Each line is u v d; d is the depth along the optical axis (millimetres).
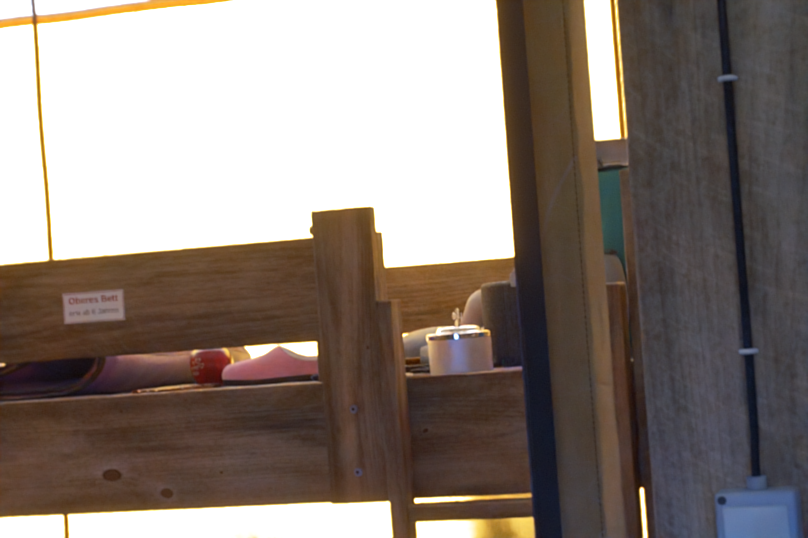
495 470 3040
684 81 1575
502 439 3037
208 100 4225
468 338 3182
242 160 4197
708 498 1566
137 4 4268
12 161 4343
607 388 1550
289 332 3139
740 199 1554
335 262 3084
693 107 1572
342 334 3079
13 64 4345
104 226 4283
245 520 4179
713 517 1565
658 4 1581
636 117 1585
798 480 1547
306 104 4142
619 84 3981
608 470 1550
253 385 3410
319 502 3119
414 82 4092
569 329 1559
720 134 1566
